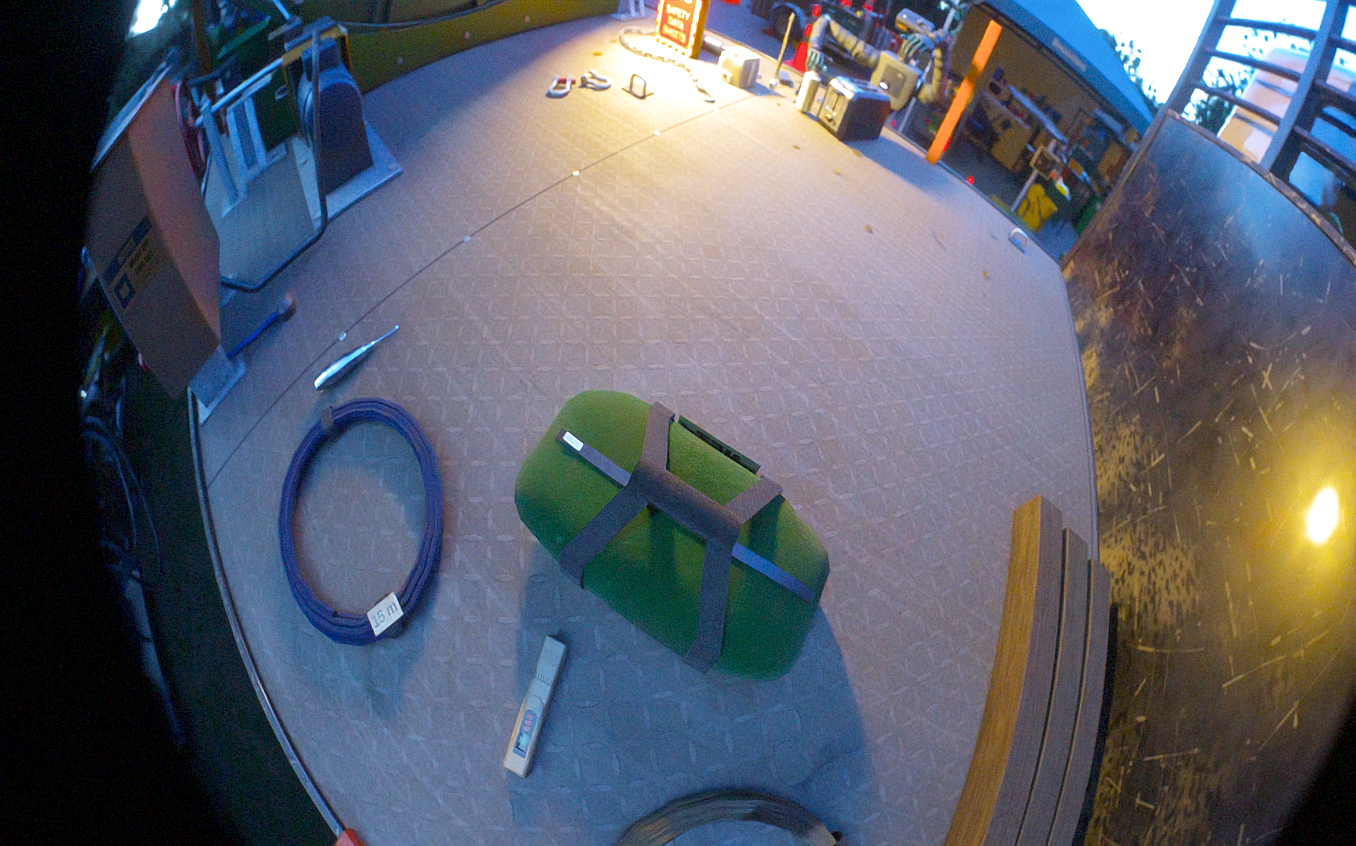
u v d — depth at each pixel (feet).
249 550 0.669
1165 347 2.257
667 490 1.179
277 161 1.823
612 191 2.757
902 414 2.344
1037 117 8.073
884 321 2.798
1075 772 0.975
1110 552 2.003
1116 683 1.318
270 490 0.878
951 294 3.323
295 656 0.606
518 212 2.371
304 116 1.370
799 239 3.056
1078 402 3.100
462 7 3.488
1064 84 16.918
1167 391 2.072
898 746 1.245
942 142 5.029
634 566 1.178
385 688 0.790
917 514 1.967
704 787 1.026
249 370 1.043
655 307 2.260
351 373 1.391
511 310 1.946
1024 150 20.171
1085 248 4.411
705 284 2.481
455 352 1.697
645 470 1.194
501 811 0.729
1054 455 2.564
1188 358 1.926
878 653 1.493
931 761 1.210
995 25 3.810
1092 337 3.521
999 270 4.000
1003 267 4.091
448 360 1.660
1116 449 2.458
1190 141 2.390
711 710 1.215
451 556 1.207
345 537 1.015
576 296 2.135
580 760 0.964
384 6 2.509
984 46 4.036
